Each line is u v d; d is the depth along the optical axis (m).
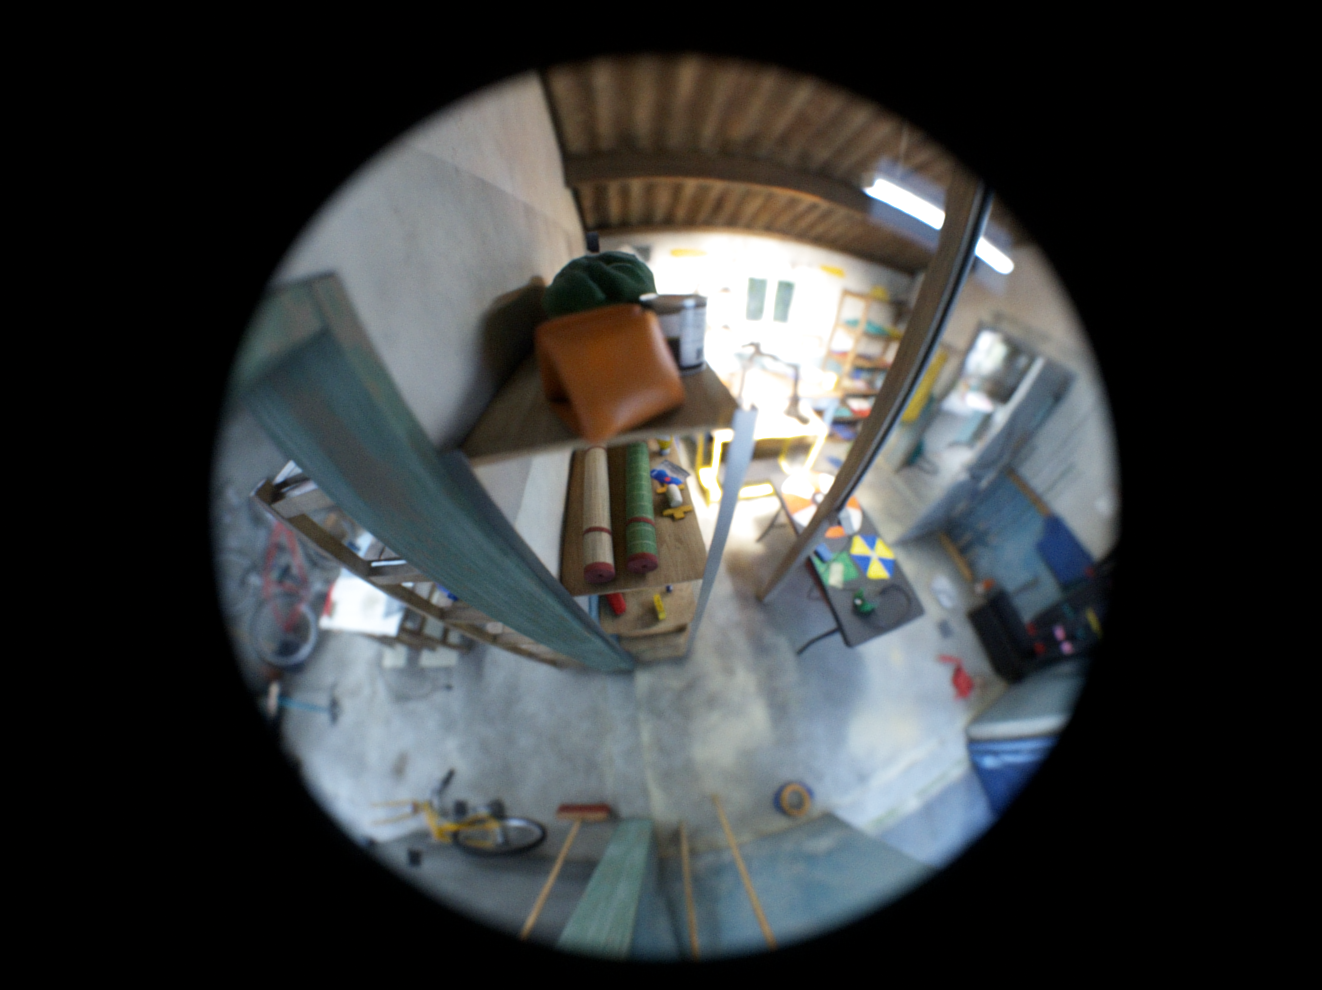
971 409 2.682
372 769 0.936
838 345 2.489
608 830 0.983
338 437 0.172
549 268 0.724
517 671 1.630
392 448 0.203
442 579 0.416
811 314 2.206
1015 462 1.326
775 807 1.033
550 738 1.348
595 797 1.118
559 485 0.761
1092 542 0.682
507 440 0.303
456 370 0.296
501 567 0.407
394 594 0.546
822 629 1.770
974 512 1.807
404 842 0.590
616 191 1.113
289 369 0.105
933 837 0.625
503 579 0.440
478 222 0.283
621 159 0.795
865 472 0.843
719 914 0.415
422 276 0.199
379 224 0.115
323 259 0.078
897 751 1.103
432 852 0.606
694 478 2.857
